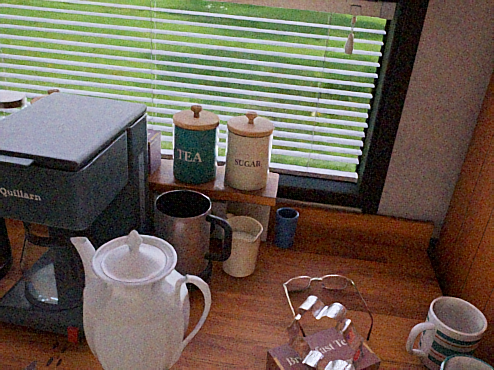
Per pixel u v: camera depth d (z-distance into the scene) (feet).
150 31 2.951
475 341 2.169
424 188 3.132
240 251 2.743
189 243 2.535
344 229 3.282
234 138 2.805
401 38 2.707
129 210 2.553
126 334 1.679
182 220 2.455
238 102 3.088
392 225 3.219
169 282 1.839
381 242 3.293
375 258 3.150
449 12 2.617
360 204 3.260
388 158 3.056
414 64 2.772
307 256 3.112
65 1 2.924
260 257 3.062
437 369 2.288
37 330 2.360
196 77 3.052
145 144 2.587
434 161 3.035
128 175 2.452
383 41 2.923
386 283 2.920
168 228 2.492
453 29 2.655
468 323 2.353
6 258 2.470
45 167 1.885
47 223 2.010
